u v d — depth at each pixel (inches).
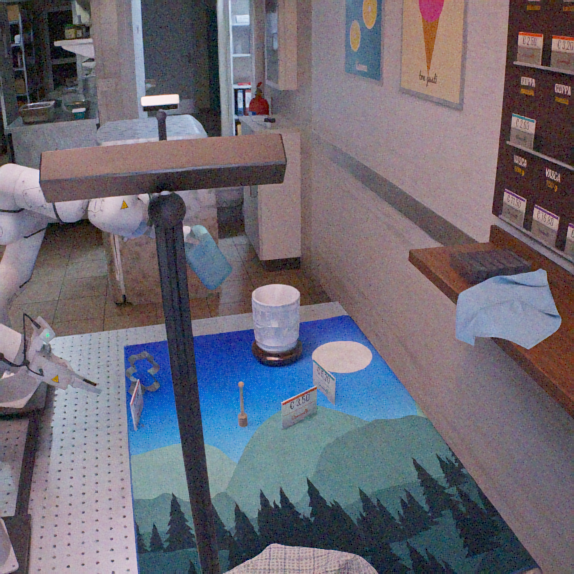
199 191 125.57
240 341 62.00
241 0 254.62
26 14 372.51
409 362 89.12
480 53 59.33
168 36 371.42
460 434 74.43
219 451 46.19
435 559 35.96
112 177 15.07
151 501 41.07
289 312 55.48
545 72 48.08
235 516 39.87
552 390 38.25
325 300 131.73
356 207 105.09
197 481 20.57
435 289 77.85
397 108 82.47
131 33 162.59
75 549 36.63
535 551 58.20
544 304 47.99
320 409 51.26
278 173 16.24
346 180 108.70
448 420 77.62
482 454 68.99
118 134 123.93
